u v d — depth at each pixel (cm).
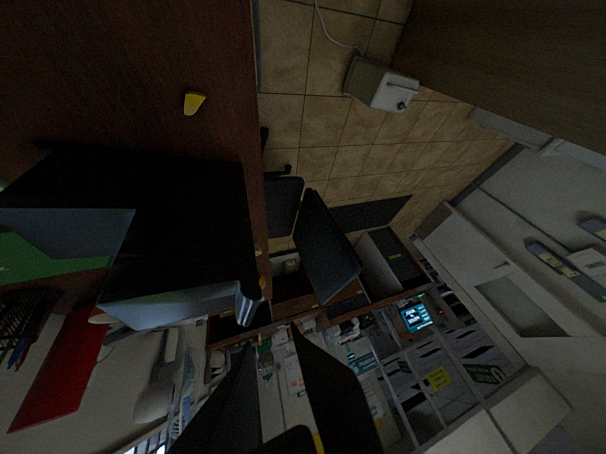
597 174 148.2
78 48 15.8
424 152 154.7
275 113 92.4
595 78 39.7
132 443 62.6
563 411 177.6
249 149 28.0
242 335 153.4
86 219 16.7
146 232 16.1
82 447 49.1
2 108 17.1
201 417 7.5
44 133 19.4
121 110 19.8
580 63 41.1
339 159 130.8
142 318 15.4
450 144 157.1
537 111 48.0
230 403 8.2
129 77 18.1
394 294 211.7
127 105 19.6
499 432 162.3
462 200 246.2
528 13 47.0
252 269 16.8
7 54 14.9
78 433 48.7
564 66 43.1
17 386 38.8
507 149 194.5
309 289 213.8
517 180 192.9
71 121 19.3
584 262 153.7
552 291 181.0
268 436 321.7
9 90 16.4
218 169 26.1
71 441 46.8
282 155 113.3
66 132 19.8
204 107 21.9
